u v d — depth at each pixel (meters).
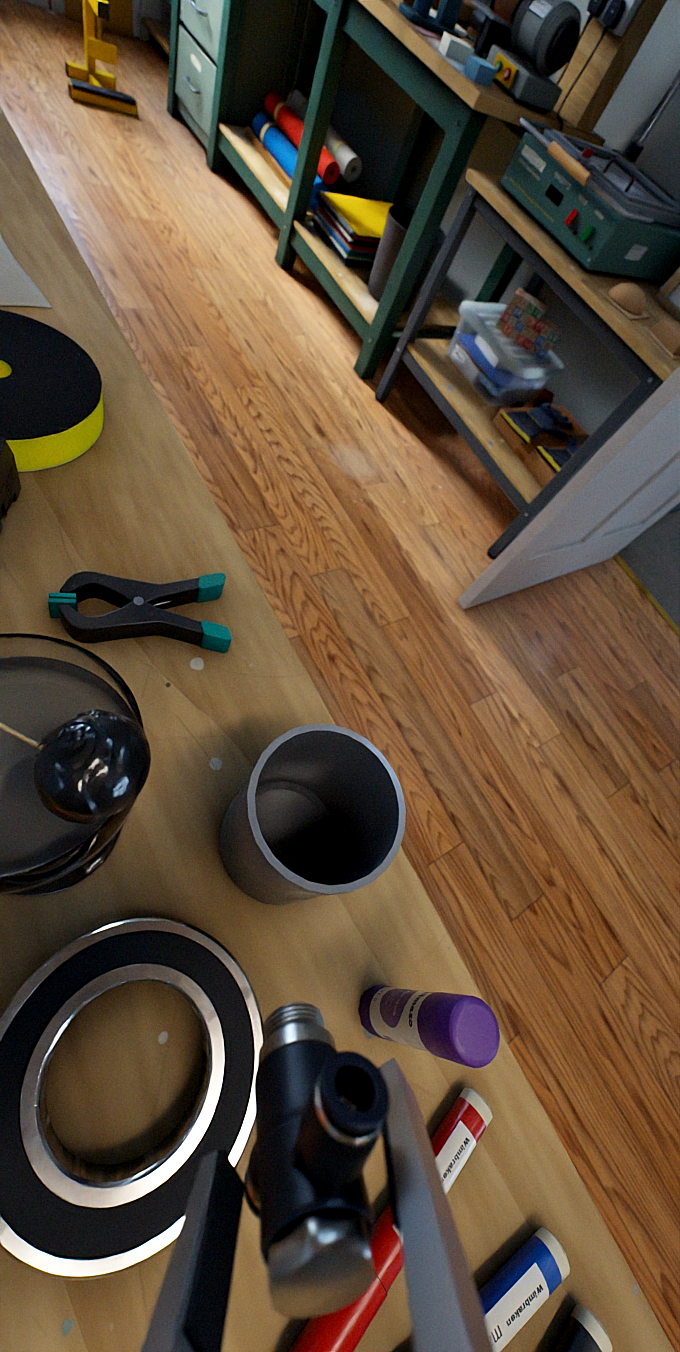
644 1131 1.130
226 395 1.852
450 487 2.039
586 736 1.640
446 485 2.037
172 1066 0.253
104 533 0.386
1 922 0.257
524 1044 1.134
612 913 1.364
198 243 2.288
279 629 0.397
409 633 1.599
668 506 1.860
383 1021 0.264
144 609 0.345
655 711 1.807
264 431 1.827
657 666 1.933
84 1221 0.203
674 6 1.535
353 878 0.249
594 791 1.543
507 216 1.489
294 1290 0.092
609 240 1.352
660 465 1.452
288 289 2.357
